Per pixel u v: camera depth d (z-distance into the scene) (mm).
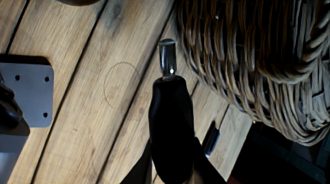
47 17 326
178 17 412
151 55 425
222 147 554
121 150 426
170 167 203
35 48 326
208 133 522
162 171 205
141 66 415
